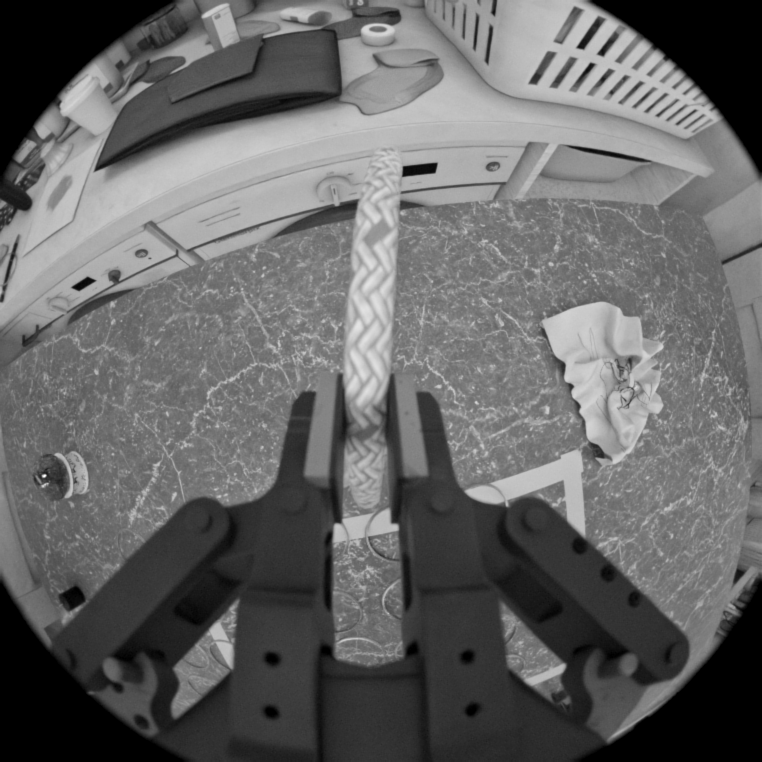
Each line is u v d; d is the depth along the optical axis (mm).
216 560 52
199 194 330
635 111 288
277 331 342
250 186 402
